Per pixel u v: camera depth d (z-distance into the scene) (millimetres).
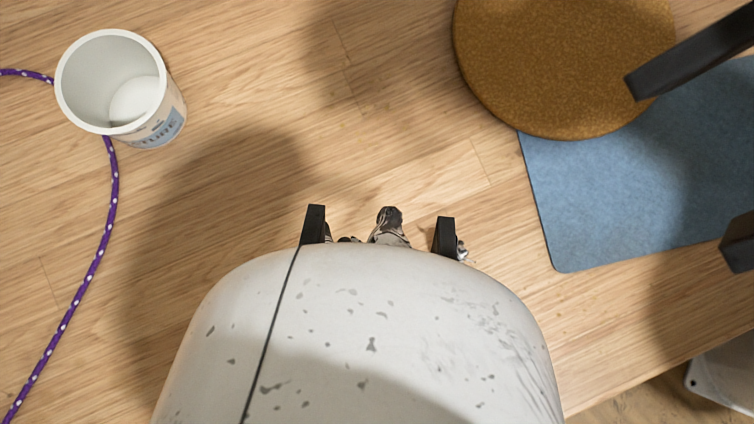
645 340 402
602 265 403
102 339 384
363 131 410
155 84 403
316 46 416
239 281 103
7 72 398
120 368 382
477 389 84
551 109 404
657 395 520
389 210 124
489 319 96
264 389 80
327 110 410
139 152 400
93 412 378
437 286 97
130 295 388
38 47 406
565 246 403
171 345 386
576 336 400
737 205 413
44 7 409
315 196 402
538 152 411
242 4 417
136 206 396
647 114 418
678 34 430
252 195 400
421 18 422
